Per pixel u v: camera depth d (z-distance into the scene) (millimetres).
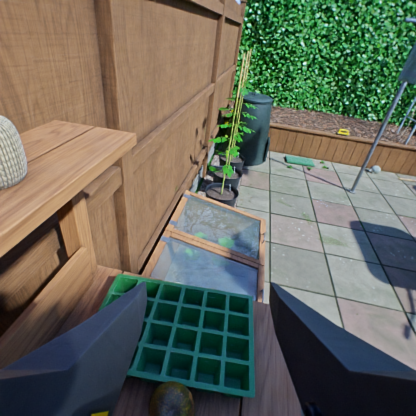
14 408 50
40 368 66
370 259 2237
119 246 1141
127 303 100
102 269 723
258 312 664
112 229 1050
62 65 607
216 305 656
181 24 1361
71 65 639
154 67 1130
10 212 274
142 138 1163
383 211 2926
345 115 4414
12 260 538
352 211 2854
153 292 659
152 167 1369
